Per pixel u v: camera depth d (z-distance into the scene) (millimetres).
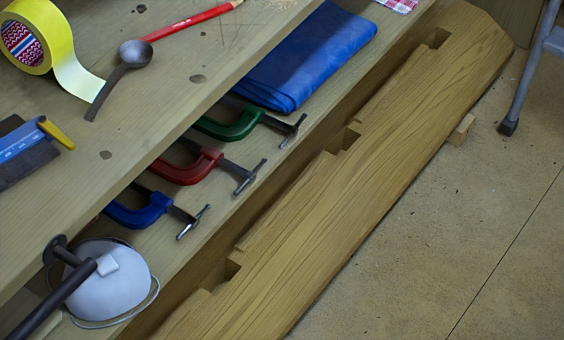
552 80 2730
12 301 1539
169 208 1664
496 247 2357
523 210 2433
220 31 1450
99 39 1423
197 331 1969
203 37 1440
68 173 1267
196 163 1728
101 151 1293
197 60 1409
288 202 2179
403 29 2011
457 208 2423
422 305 2241
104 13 1458
